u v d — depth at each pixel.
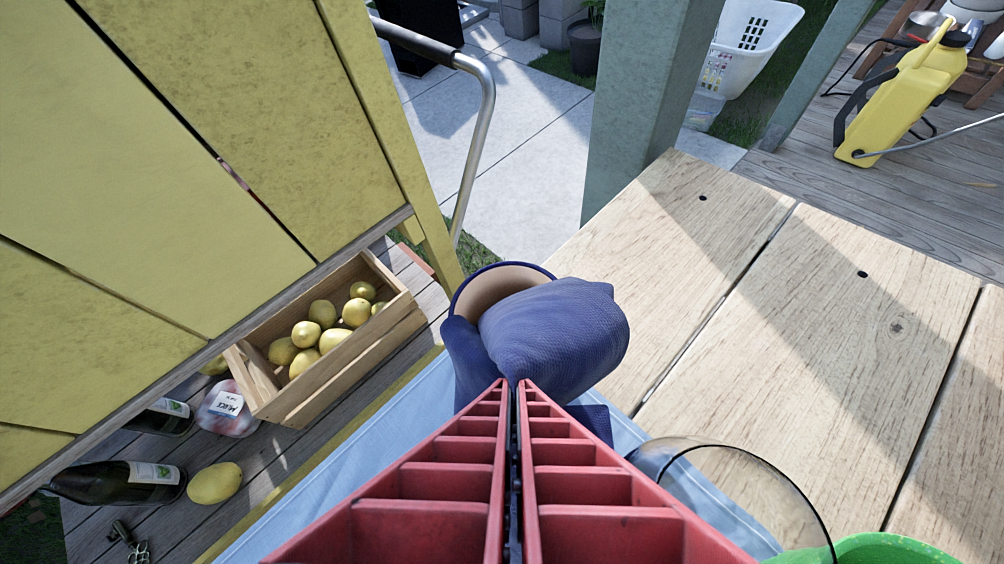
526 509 0.058
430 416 0.293
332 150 0.381
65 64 0.224
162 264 0.328
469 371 0.211
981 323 0.282
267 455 0.773
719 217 0.372
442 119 2.016
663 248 0.359
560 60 2.235
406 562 0.059
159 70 0.256
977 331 0.279
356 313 0.859
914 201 1.339
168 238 0.319
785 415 0.263
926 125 1.553
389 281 0.835
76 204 0.264
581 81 2.053
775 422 0.262
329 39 0.321
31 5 0.203
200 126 0.291
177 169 0.296
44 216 0.256
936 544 0.214
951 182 1.368
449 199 1.643
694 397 0.278
